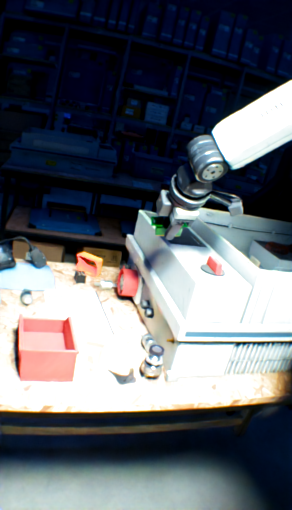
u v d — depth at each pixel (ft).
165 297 2.671
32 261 3.809
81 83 10.352
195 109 10.924
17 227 8.680
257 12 14.773
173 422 5.097
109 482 4.363
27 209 10.109
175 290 2.626
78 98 10.499
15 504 3.750
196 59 11.074
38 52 9.257
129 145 10.593
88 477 4.365
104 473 4.479
